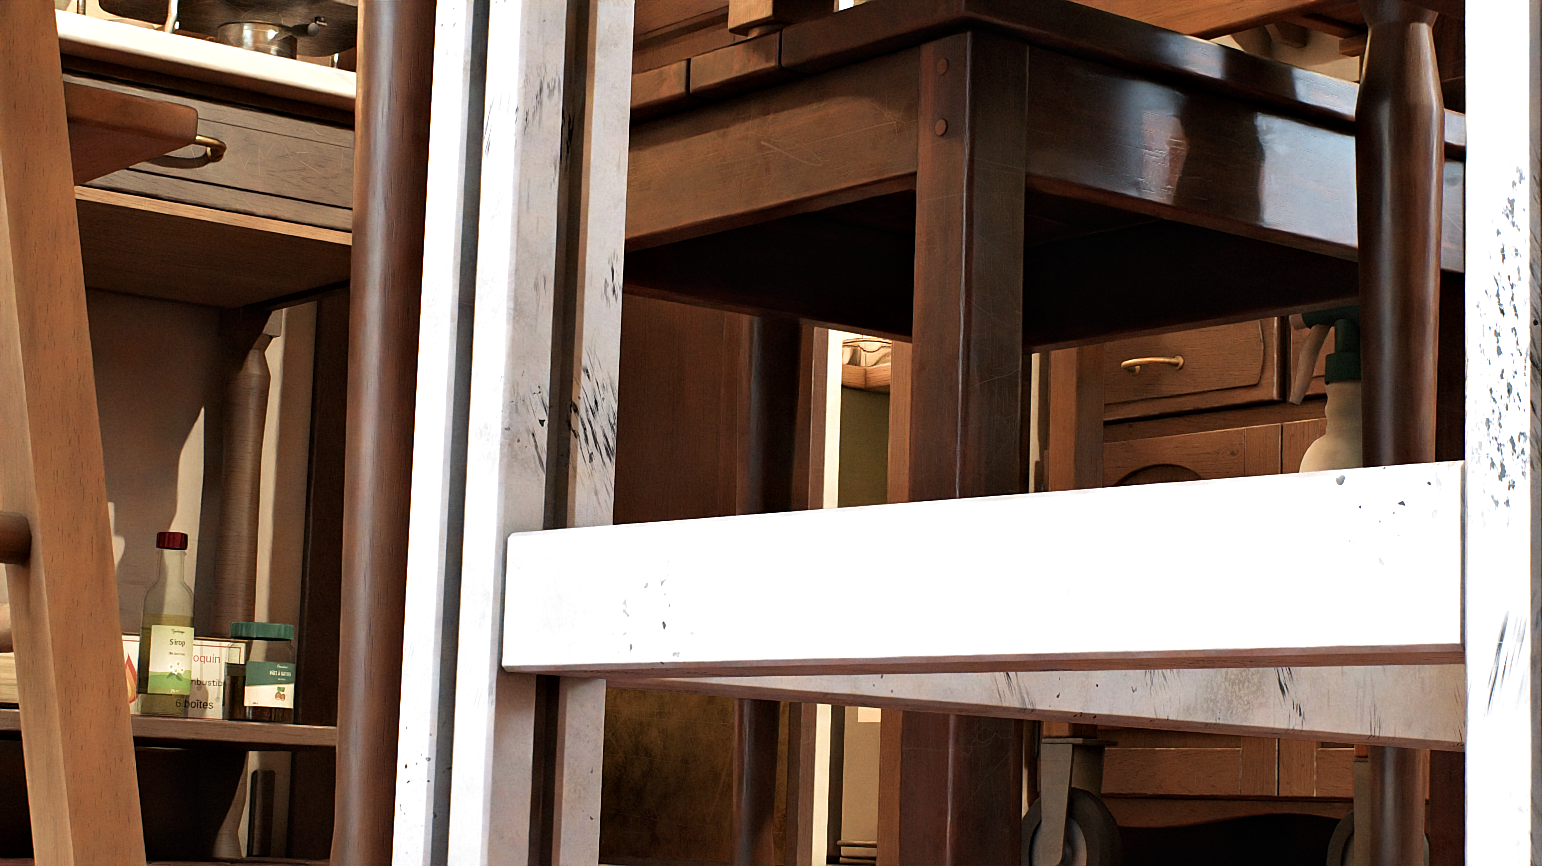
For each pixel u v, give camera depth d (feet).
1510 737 1.704
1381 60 4.800
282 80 10.010
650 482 10.699
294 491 12.024
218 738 9.833
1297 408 13.377
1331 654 1.819
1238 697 3.139
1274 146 4.922
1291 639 1.834
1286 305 5.600
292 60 10.044
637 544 2.305
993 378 4.429
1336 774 12.854
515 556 2.416
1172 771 13.650
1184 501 1.910
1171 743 13.723
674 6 10.879
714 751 10.150
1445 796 5.135
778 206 4.842
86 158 3.771
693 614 2.247
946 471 4.396
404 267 3.528
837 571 2.138
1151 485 1.937
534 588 2.393
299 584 12.000
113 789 3.376
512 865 2.410
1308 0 6.398
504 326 2.455
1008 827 4.368
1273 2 6.482
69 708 3.365
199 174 9.962
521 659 2.394
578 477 2.493
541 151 2.491
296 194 10.193
